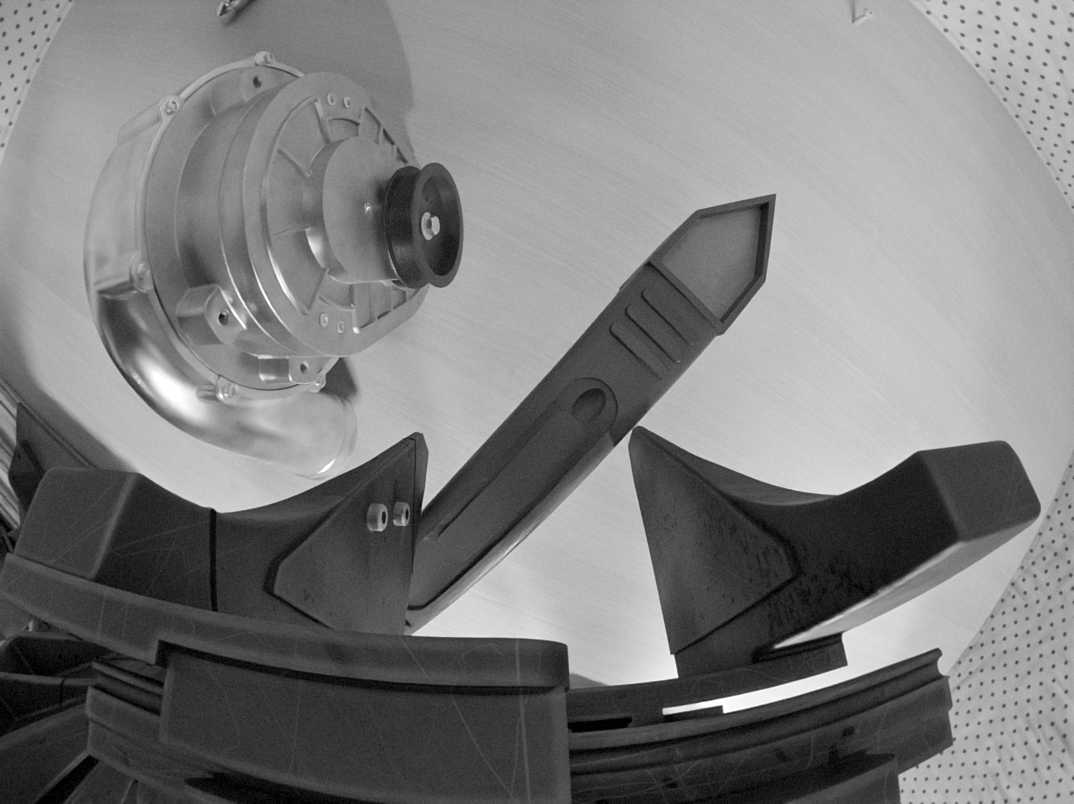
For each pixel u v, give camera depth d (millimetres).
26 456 244
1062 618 259
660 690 65
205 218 118
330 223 146
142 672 73
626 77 244
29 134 208
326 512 76
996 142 247
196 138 120
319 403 237
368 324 192
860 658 357
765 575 64
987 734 276
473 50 237
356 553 87
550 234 266
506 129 250
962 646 376
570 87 245
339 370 279
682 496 102
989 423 307
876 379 293
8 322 250
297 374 177
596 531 308
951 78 235
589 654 332
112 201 105
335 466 258
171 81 222
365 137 157
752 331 282
